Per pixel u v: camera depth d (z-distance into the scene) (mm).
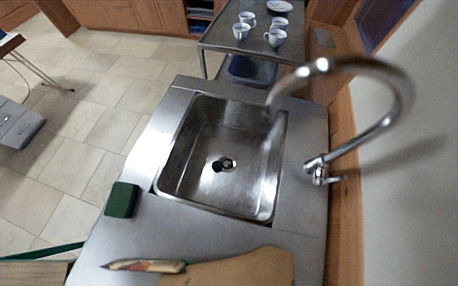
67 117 1574
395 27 320
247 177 632
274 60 647
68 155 1377
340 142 458
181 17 1874
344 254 317
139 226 379
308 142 498
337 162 461
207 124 736
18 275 373
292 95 1321
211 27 747
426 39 243
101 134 1488
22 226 1084
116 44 2179
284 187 434
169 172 503
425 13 250
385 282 220
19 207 1146
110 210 364
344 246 325
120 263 304
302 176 448
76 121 1552
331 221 413
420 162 221
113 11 1961
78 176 1292
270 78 988
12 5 2392
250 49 674
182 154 581
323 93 835
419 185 214
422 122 231
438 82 215
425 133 222
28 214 1127
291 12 866
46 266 390
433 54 228
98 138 1467
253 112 596
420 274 179
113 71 1902
